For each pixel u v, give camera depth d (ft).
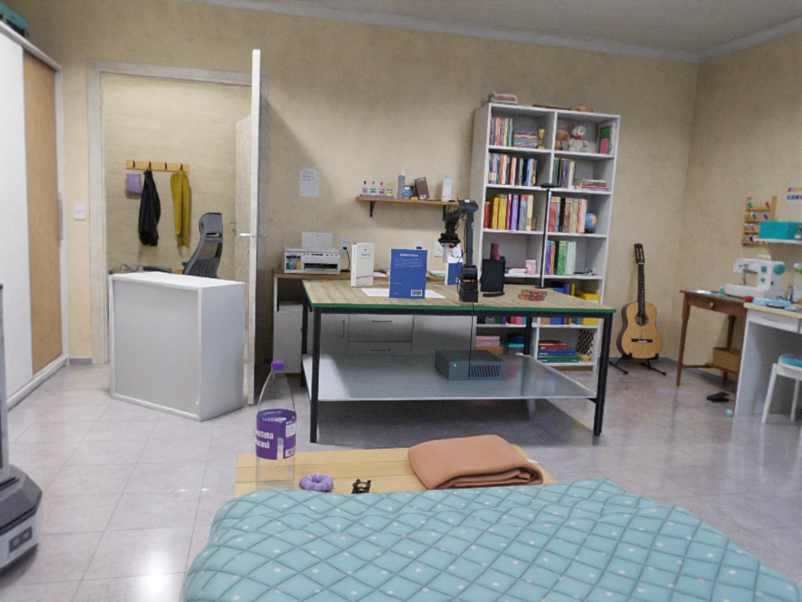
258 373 15.101
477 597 3.306
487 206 15.753
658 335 17.315
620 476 9.961
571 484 4.967
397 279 11.396
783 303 13.070
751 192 15.629
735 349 15.793
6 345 11.261
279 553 3.508
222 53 14.817
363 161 15.916
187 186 22.053
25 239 12.095
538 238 16.526
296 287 15.949
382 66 15.672
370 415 12.364
